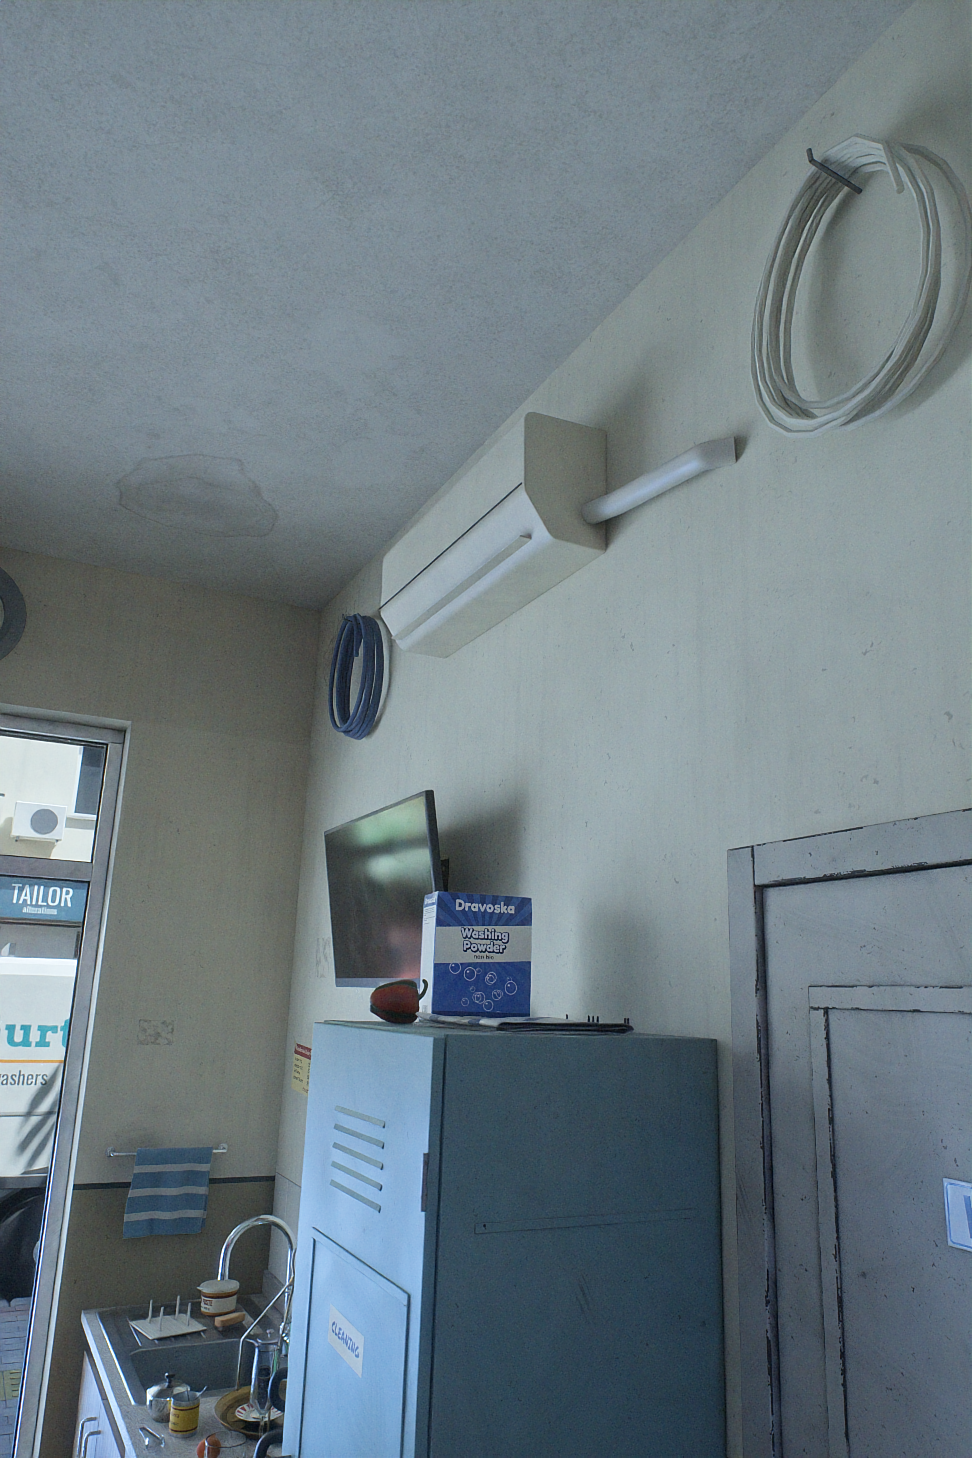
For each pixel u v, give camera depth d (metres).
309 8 1.551
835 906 1.349
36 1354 3.191
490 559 2.178
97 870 3.574
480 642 2.580
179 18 1.574
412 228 1.988
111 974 3.375
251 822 3.693
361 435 2.731
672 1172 1.476
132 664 3.623
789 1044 1.387
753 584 1.646
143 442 2.805
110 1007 3.352
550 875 2.096
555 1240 1.373
